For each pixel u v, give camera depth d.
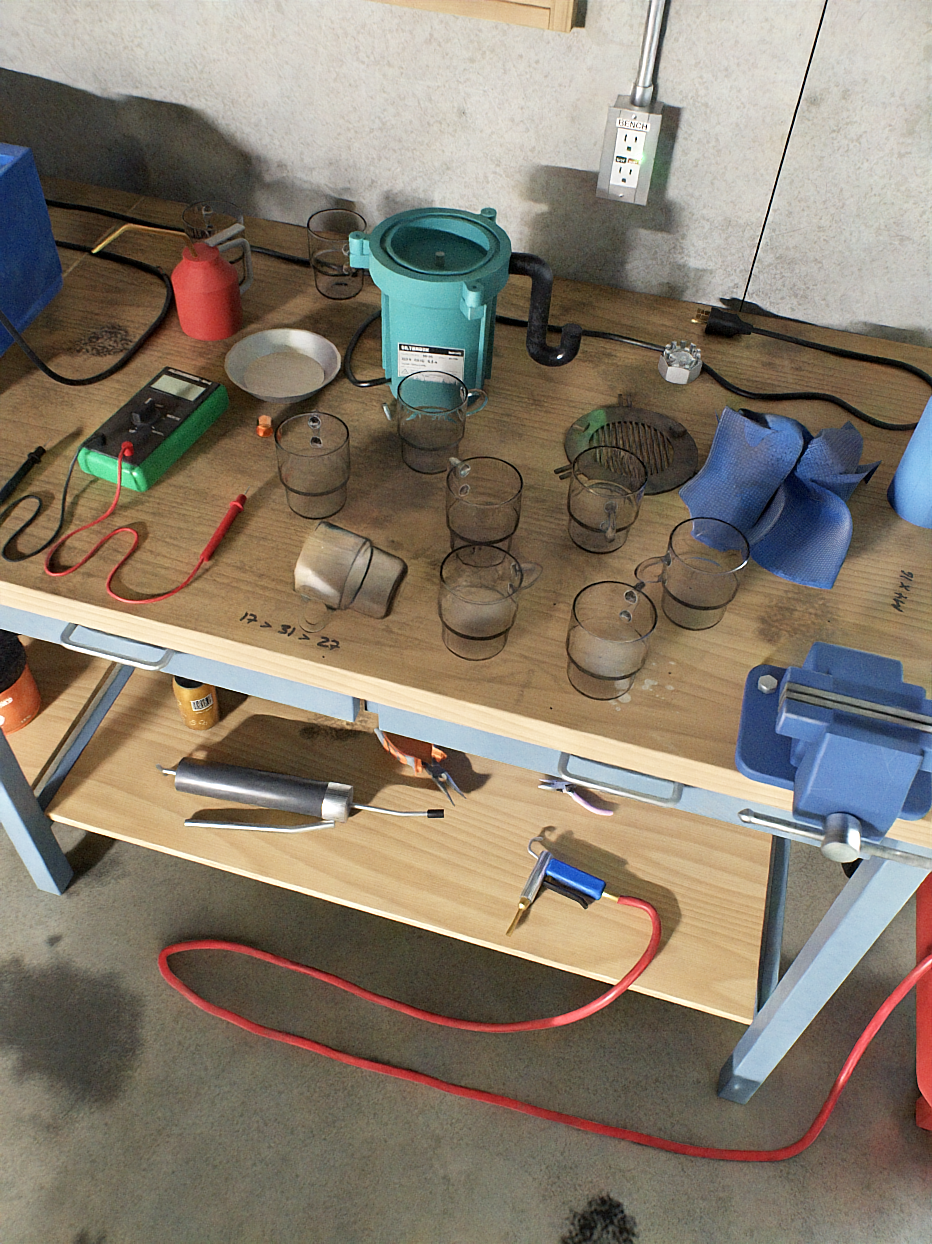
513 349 1.353
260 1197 1.511
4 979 1.698
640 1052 1.667
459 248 1.193
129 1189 1.510
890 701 0.847
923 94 1.188
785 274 1.382
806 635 1.056
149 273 1.429
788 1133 1.599
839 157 1.260
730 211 1.342
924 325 1.380
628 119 1.247
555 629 1.046
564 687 1.000
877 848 0.844
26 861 1.721
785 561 1.119
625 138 1.313
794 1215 1.527
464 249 1.193
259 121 1.432
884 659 0.947
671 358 1.302
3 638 1.723
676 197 1.348
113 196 1.558
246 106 1.422
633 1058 1.661
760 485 1.139
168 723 1.784
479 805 1.707
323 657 1.010
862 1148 1.591
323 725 1.796
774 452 1.135
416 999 1.706
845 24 1.160
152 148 1.508
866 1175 1.566
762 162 1.288
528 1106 1.595
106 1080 1.605
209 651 1.039
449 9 1.231
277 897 1.810
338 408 1.258
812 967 1.256
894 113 1.210
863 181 1.272
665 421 1.264
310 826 1.645
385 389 1.287
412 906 1.588
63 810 1.668
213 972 1.720
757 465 1.146
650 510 1.166
